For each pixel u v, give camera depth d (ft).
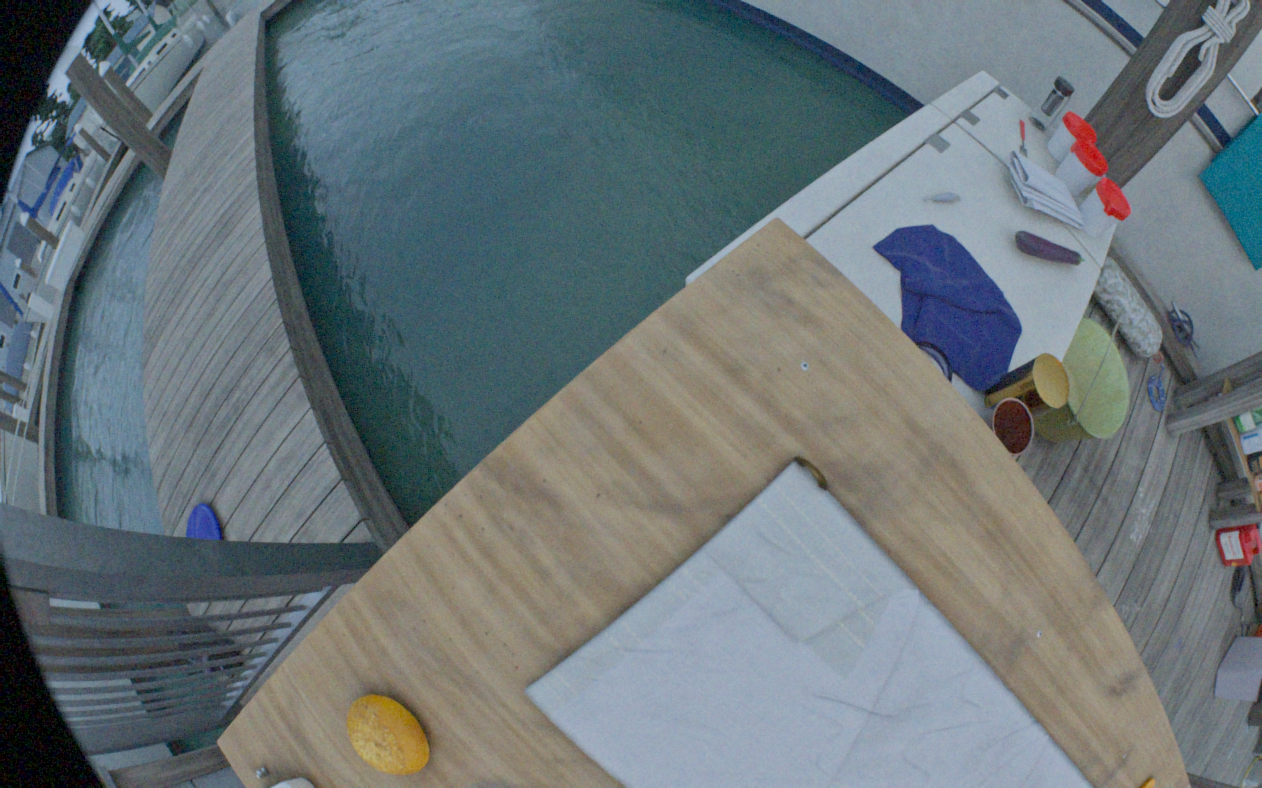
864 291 2.242
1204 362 3.656
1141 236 3.886
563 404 0.974
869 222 2.367
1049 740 0.679
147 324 4.057
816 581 0.831
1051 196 2.306
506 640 0.830
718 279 1.054
